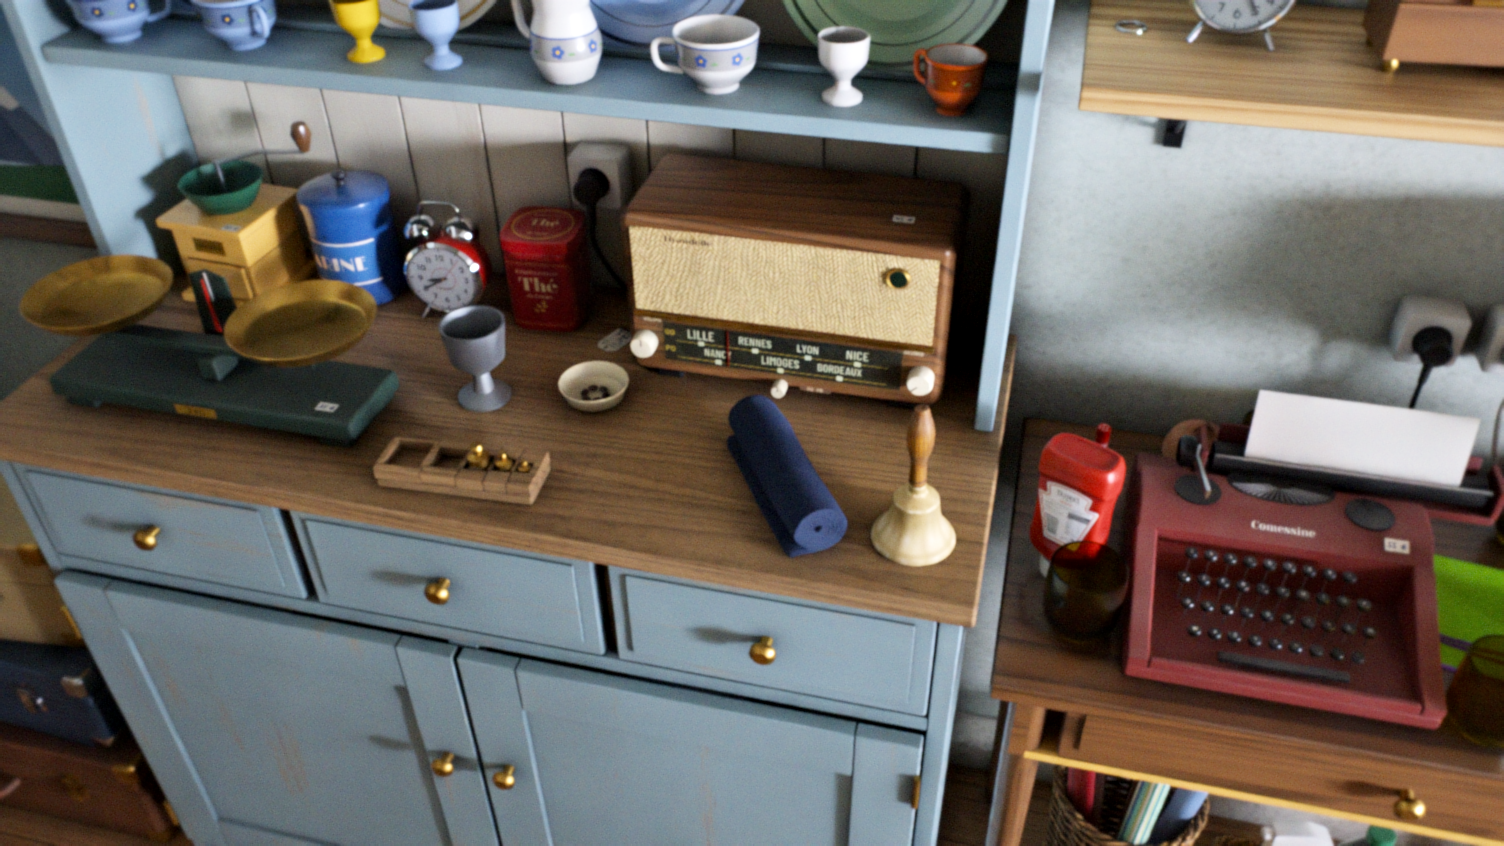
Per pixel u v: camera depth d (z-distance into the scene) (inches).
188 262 59.72
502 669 52.92
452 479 48.48
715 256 50.42
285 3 56.43
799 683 49.64
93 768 71.15
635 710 52.36
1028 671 47.68
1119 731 48.44
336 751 61.02
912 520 45.23
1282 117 39.75
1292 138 50.17
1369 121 39.16
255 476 50.22
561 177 58.50
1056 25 49.74
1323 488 50.24
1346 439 49.27
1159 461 53.18
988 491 49.02
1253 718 45.76
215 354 52.45
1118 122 51.54
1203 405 58.92
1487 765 43.99
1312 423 49.34
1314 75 41.34
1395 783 46.44
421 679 54.89
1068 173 53.45
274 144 61.48
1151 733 48.06
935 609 44.32
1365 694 44.83
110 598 57.10
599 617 50.62
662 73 49.26
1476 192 49.68
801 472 46.73
